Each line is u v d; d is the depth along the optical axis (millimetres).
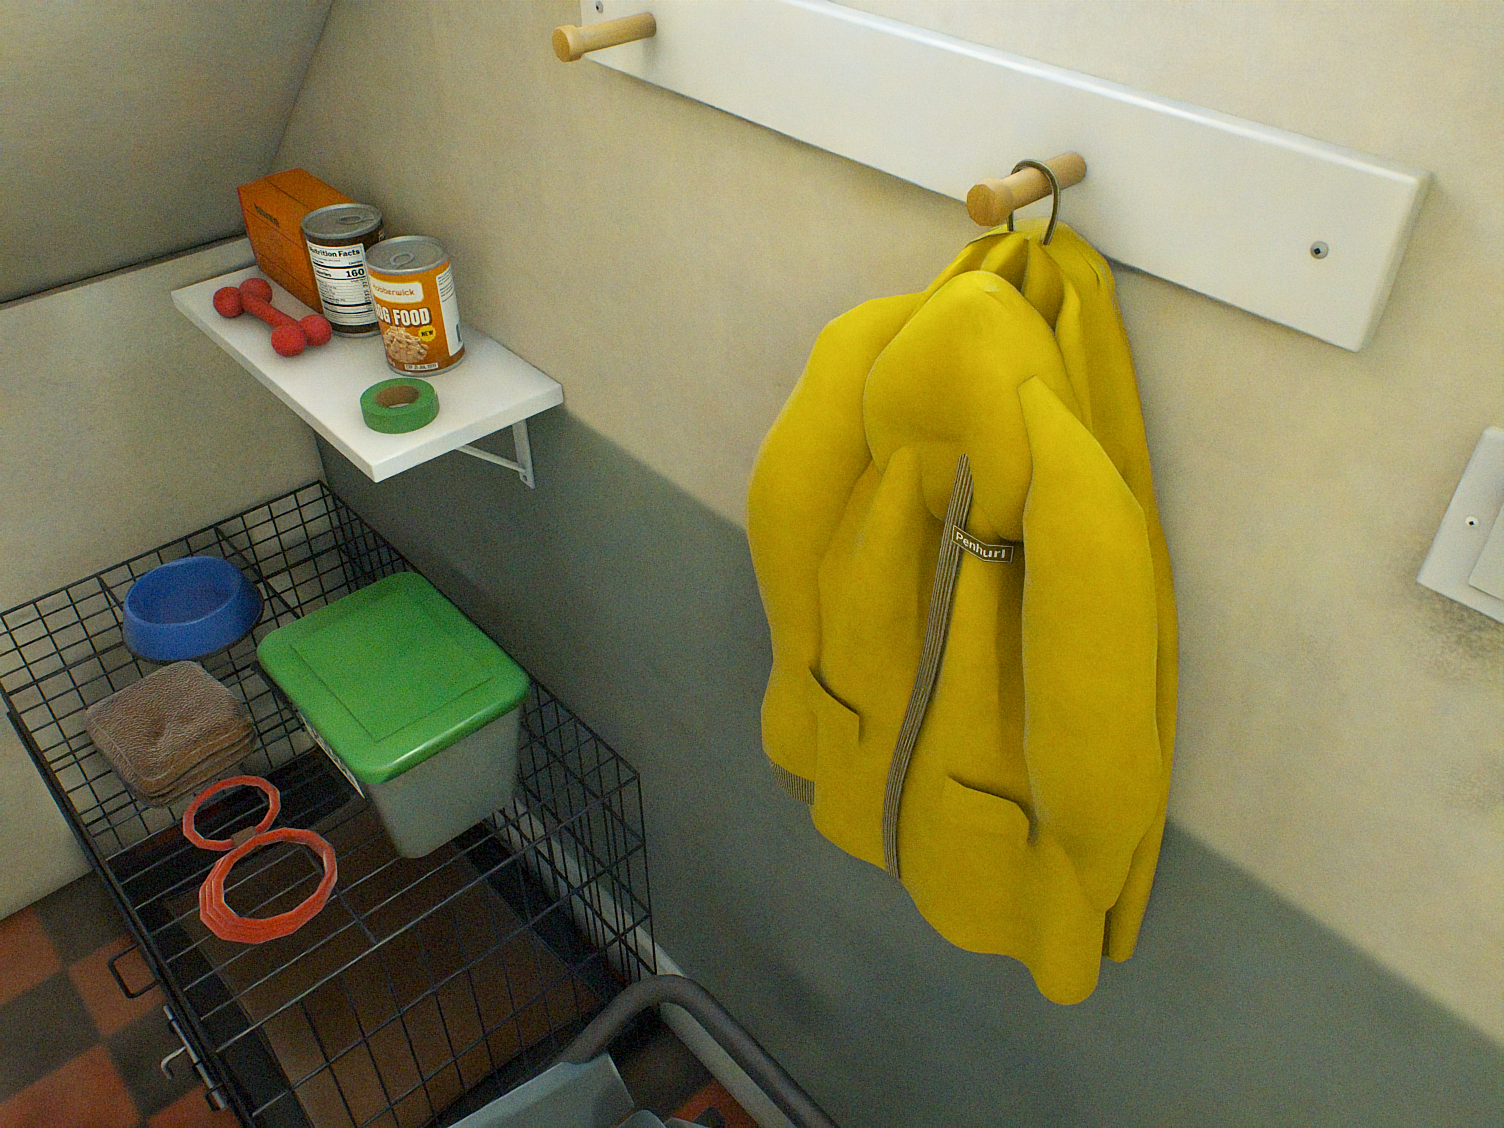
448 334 1131
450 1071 1545
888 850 871
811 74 705
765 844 1231
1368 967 698
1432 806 620
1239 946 771
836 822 899
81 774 1784
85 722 1323
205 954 1690
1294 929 729
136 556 1625
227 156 1341
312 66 1249
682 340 953
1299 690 651
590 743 1481
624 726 1377
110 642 1714
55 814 1785
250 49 1139
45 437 1519
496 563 1459
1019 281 611
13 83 1006
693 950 1520
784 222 802
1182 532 665
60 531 1589
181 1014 1251
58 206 1261
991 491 626
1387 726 619
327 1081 1530
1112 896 744
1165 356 624
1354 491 577
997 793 752
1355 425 563
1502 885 609
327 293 1174
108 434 1572
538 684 1438
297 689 1184
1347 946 703
